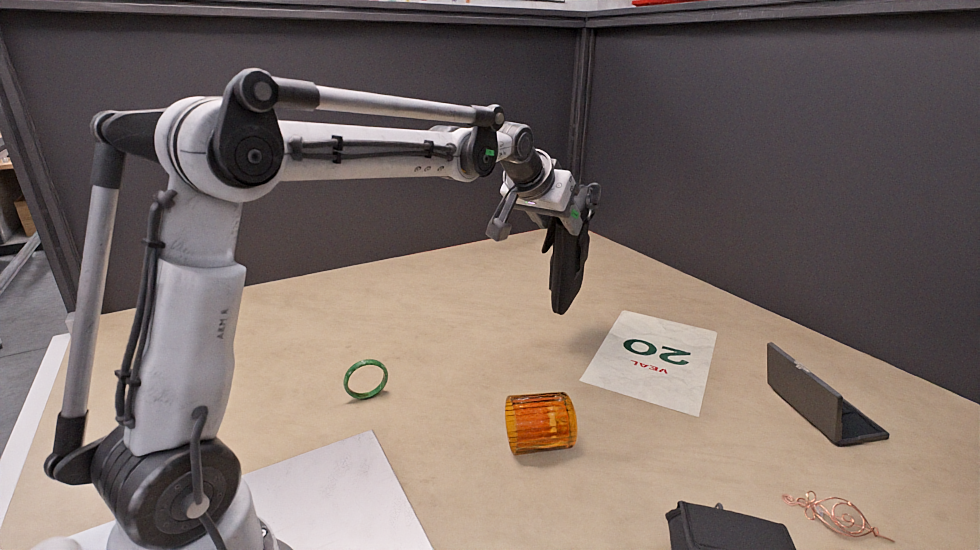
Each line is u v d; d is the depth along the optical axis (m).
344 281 1.209
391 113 0.396
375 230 1.293
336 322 1.028
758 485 0.649
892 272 0.871
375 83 1.165
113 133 0.334
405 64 1.184
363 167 0.427
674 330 1.004
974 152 0.749
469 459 0.687
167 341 0.341
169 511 0.346
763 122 1.017
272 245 1.177
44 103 0.893
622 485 0.648
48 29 0.862
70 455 0.365
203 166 0.320
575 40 1.393
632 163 1.349
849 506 0.620
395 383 0.842
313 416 0.766
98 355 0.914
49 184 0.907
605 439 0.724
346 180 1.210
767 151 1.022
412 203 1.319
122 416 0.350
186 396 0.346
